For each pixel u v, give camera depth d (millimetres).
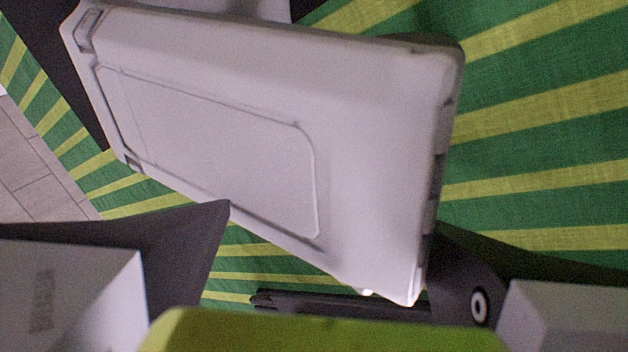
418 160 74
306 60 79
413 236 86
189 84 102
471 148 204
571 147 177
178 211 97
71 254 59
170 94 111
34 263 56
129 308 60
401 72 68
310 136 85
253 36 88
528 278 68
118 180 485
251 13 183
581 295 60
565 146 178
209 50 94
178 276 81
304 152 88
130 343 61
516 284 61
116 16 121
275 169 98
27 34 406
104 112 149
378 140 75
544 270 71
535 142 184
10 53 456
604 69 154
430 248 100
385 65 70
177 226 81
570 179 185
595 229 191
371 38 80
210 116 104
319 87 75
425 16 181
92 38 123
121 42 114
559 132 176
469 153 206
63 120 477
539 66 166
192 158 123
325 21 210
